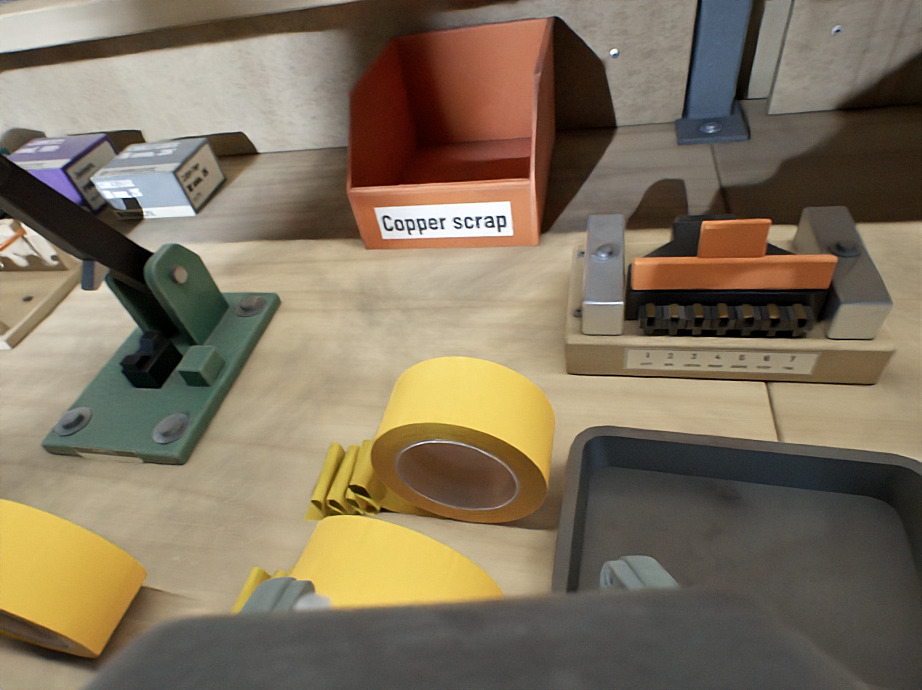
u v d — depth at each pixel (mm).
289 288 470
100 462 369
